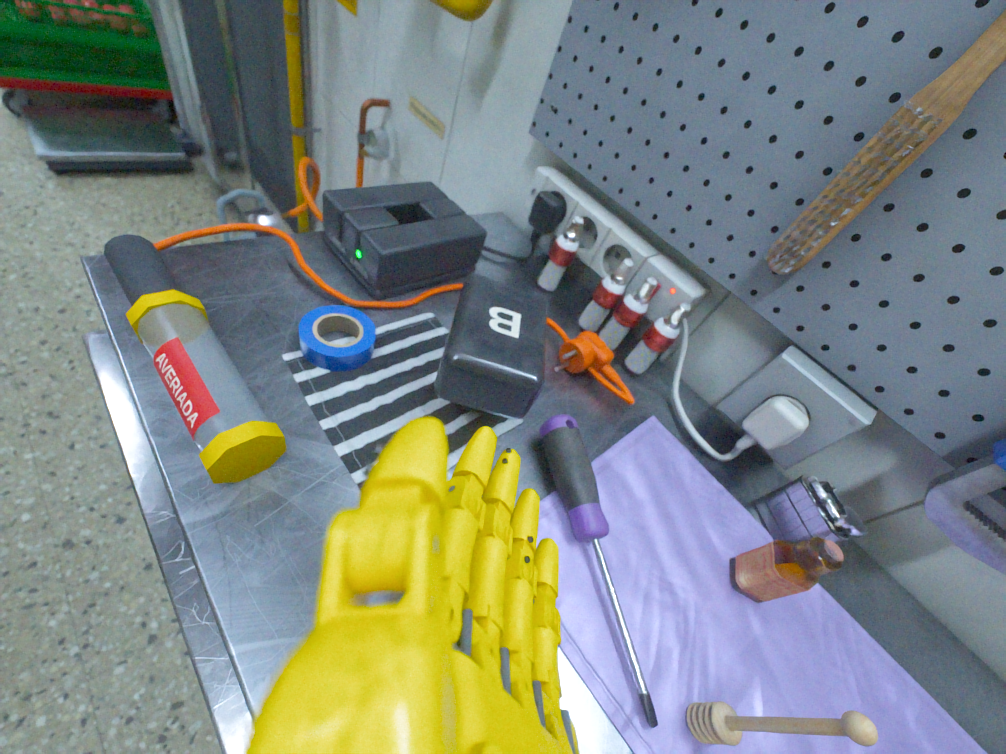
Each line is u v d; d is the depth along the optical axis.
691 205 0.393
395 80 0.708
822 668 0.306
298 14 0.792
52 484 0.971
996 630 0.349
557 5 0.453
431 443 0.076
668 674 0.269
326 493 0.275
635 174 0.424
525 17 0.487
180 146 1.809
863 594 0.363
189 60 1.642
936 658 0.344
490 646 0.109
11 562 0.864
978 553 0.291
